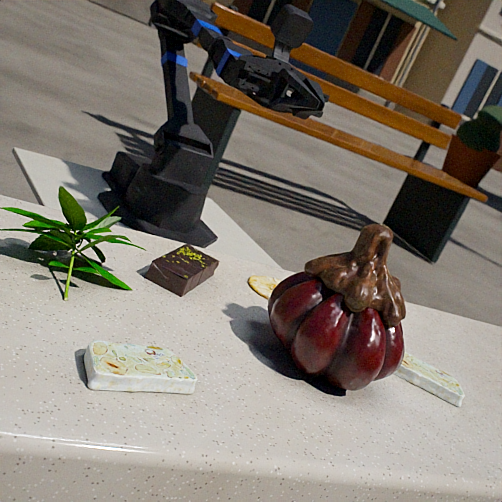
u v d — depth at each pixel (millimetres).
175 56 1255
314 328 627
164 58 1251
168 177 1152
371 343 628
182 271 723
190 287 732
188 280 711
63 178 1196
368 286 636
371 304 646
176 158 1143
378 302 648
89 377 500
